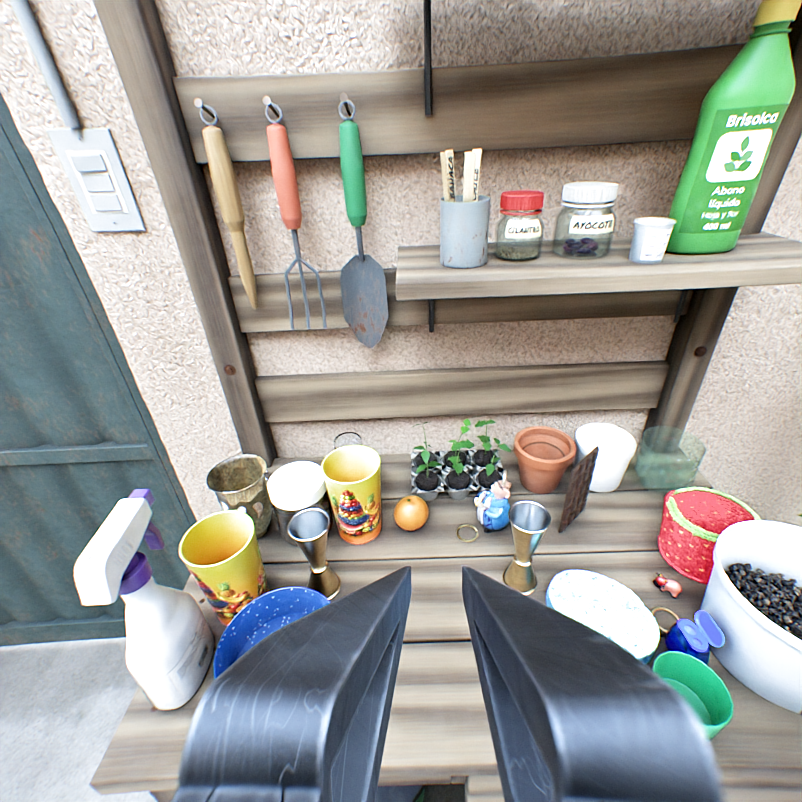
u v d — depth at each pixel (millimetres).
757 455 847
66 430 948
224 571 474
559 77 508
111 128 551
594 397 745
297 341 709
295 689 64
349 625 88
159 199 594
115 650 1357
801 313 692
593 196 476
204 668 487
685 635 466
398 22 499
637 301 653
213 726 61
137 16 460
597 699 61
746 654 446
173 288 660
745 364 740
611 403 751
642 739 58
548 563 596
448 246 492
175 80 506
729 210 480
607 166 578
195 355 721
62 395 901
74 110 536
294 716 61
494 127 533
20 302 799
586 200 479
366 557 616
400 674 484
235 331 653
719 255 503
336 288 639
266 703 62
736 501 567
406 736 436
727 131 444
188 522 962
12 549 1148
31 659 1353
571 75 507
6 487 1041
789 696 435
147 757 434
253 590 519
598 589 528
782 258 481
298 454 836
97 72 523
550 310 660
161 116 504
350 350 719
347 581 585
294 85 509
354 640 81
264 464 616
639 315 665
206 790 59
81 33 505
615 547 614
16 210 714
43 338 839
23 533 1117
